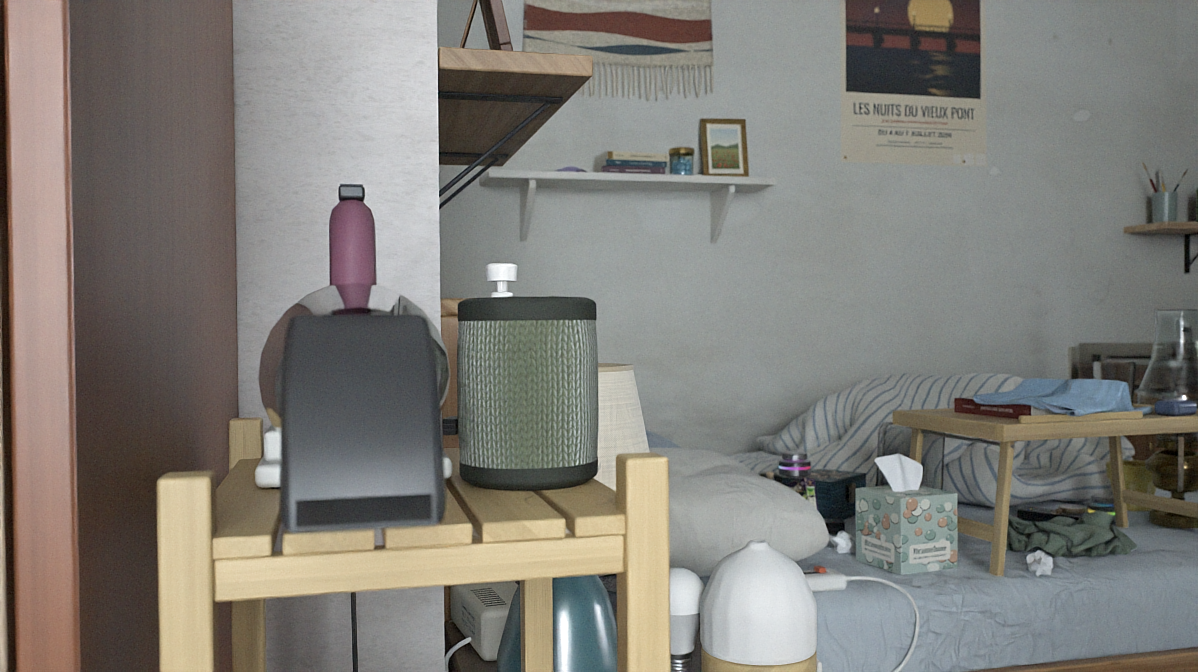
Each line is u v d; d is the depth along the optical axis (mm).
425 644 983
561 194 2848
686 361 2946
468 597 1153
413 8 973
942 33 3134
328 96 955
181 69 615
